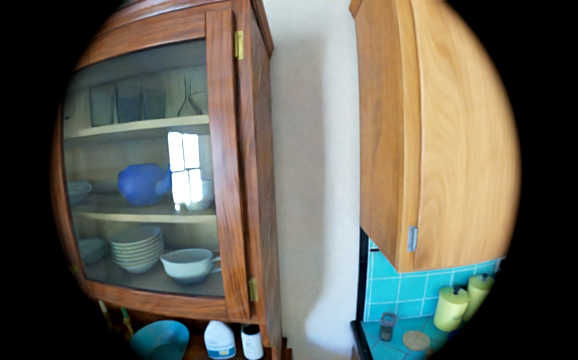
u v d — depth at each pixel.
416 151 0.385
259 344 0.651
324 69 0.662
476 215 0.380
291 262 0.744
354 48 0.648
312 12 0.643
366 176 0.623
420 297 0.720
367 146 0.604
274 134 0.697
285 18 0.651
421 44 0.352
